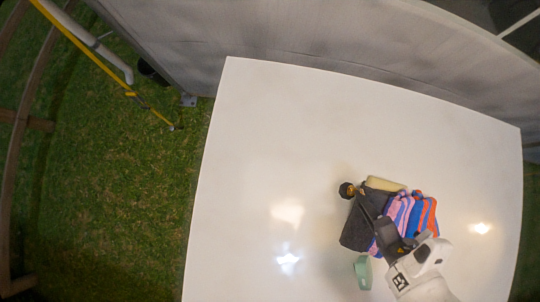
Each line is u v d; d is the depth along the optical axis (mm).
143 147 1343
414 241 286
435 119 576
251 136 556
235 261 502
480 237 514
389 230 297
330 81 587
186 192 1295
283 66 592
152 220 1256
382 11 441
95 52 1464
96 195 1280
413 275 222
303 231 518
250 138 555
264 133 558
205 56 824
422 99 586
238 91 576
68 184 1280
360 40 578
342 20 511
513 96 573
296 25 570
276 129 560
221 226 517
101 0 474
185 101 1398
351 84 587
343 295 490
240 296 487
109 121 1372
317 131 561
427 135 567
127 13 550
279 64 593
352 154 553
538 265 1200
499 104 670
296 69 591
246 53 769
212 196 529
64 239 1211
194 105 1394
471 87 633
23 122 1021
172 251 1237
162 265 1218
